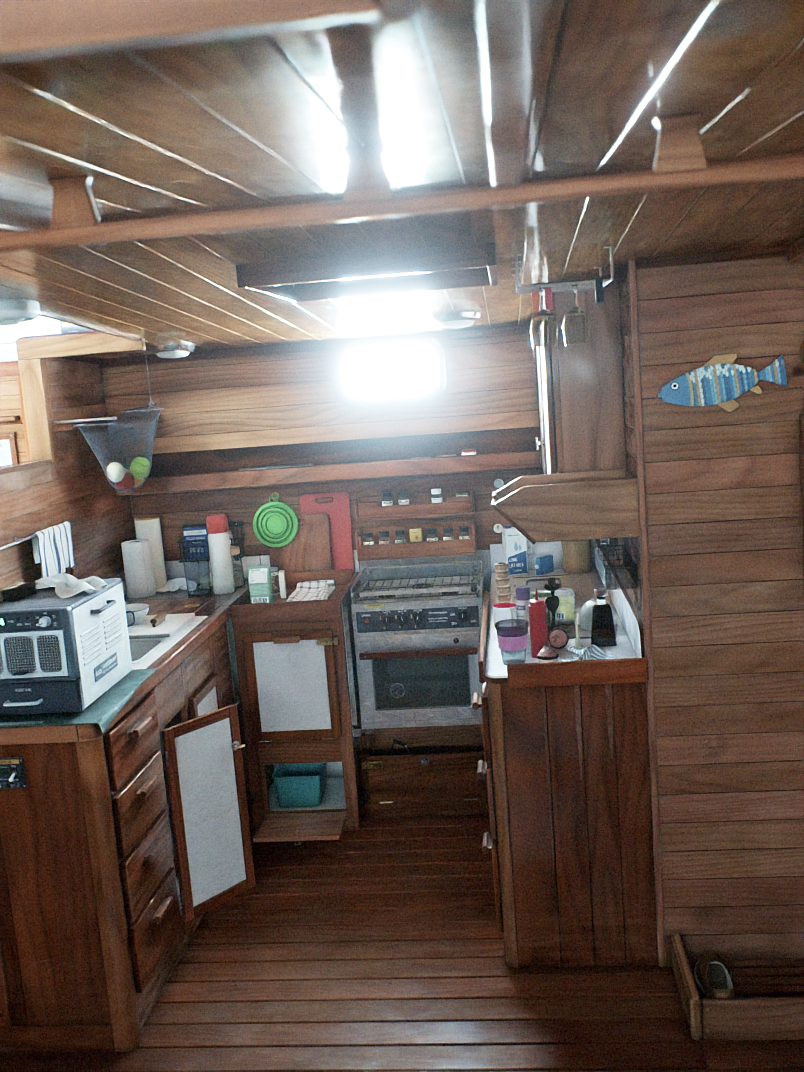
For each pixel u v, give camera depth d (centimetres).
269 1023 305.9
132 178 149.4
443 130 131.4
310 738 424.0
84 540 422.6
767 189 211.6
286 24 64.3
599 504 298.6
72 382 420.3
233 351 442.7
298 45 86.1
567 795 312.8
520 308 375.7
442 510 456.7
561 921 319.2
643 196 211.1
